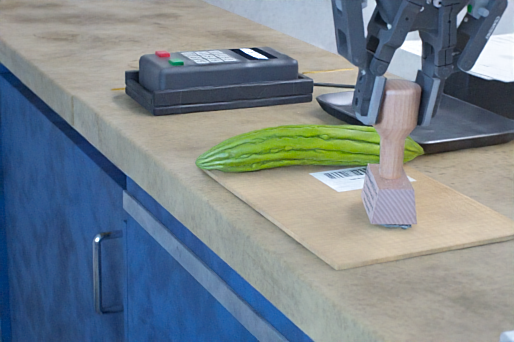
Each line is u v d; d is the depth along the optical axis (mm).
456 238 774
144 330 1221
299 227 787
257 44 1457
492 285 707
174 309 1122
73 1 1749
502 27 2357
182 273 1088
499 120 1054
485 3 774
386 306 673
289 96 1136
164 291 1144
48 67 1294
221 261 992
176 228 1090
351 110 1108
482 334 639
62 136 1516
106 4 1730
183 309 1098
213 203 844
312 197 850
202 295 1045
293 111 1114
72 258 1541
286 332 883
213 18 1635
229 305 976
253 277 784
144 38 1476
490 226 799
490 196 876
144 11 1677
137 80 1159
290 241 772
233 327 984
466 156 979
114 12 1662
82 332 1537
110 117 1073
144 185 980
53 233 1625
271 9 2095
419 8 737
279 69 1133
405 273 722
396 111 772
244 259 795
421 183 889
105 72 1276
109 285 1389
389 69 2258
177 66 1092
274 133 895
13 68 1400
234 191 862
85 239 1468
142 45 1431
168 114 1085
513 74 1203
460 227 795
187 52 1156
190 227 887
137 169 993
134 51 1393
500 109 1266
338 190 867
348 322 662
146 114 1088
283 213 814
